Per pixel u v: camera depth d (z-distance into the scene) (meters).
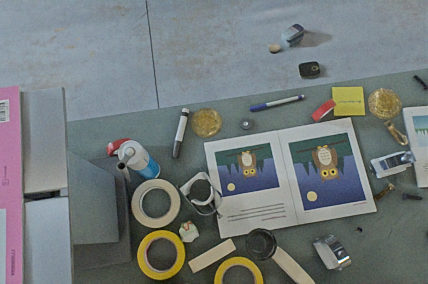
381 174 0.928
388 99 0.995
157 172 0.954
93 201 0.771
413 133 0.965
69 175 0.629
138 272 0.926
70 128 1.021
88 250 0.914
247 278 0.912
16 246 0.591
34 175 0.622
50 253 0.591
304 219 0.933
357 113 0.987
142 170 0.848
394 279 0.898
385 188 0.935
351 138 0.975
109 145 0.943
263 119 1.003
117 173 0.955
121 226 0.924
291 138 0.982
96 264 0.906
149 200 0.966
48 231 0.599
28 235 0.599
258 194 0.948
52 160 0.626
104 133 1.013
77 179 0.701
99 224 0.787
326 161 0.964
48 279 0.583
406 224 0.925
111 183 0.918
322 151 0.970
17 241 0.593
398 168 0.879
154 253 0.935
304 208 0.939
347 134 0.978
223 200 0.946
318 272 0.908
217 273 0.894
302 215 0.935
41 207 0.609
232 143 0.981
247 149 0.977
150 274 0.901
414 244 0.914
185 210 0.956
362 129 0.984
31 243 0.596
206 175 0.934
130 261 0.905
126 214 0.931
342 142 0.973
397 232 0.922
